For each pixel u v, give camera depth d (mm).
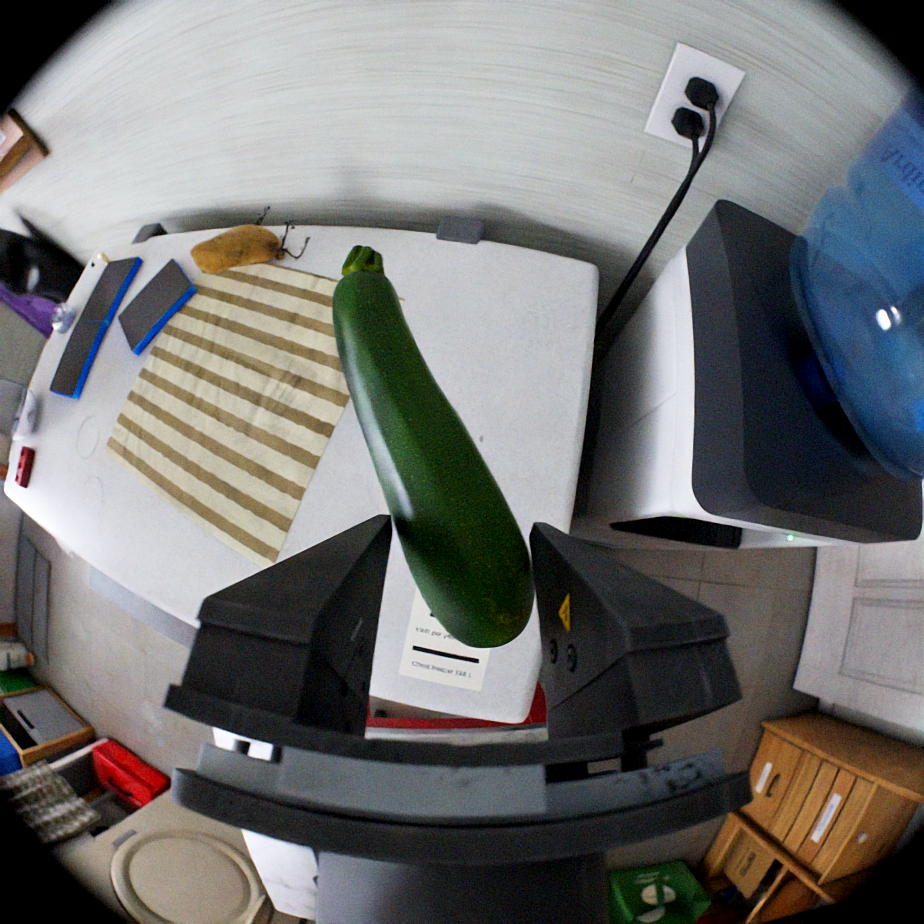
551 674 106
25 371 1021
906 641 576
